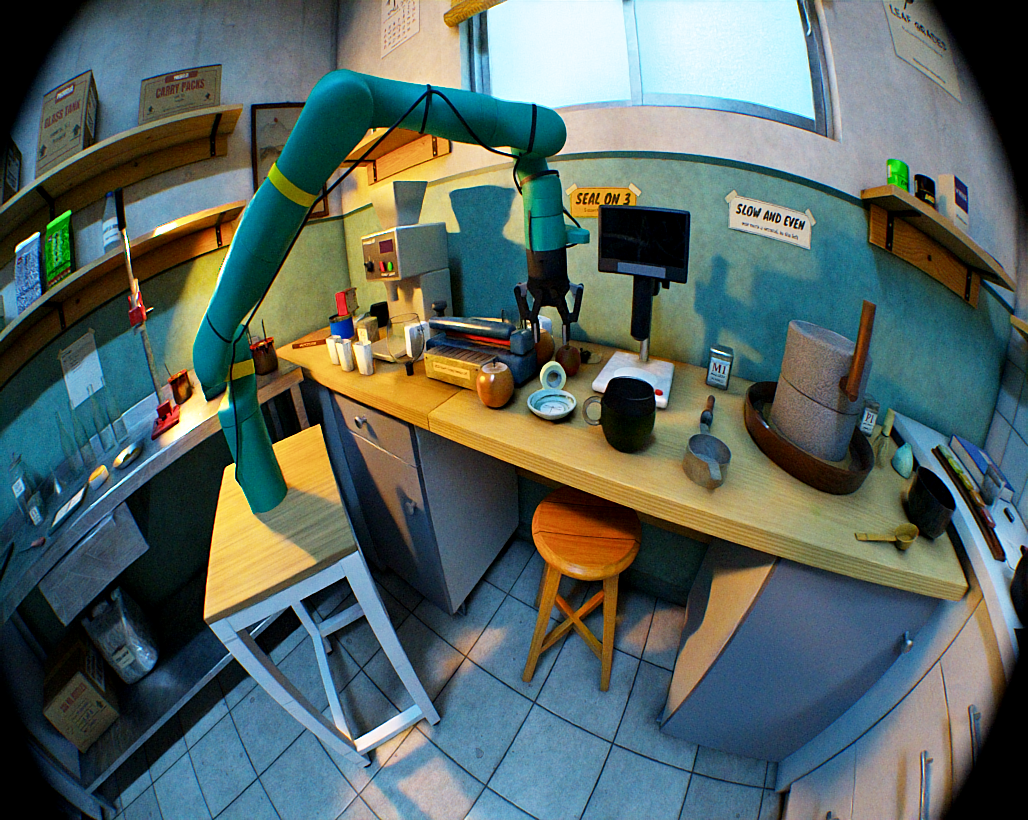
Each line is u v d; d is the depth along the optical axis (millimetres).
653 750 684
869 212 331
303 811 493
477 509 1114
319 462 660
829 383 339
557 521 795
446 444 903
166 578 810
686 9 435
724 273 660
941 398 271
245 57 647
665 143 616
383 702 870
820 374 352
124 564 387
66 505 253
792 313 576
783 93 400
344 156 301
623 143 676
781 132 421
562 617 1145
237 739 601
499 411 633
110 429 559
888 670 217
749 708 461
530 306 1033
